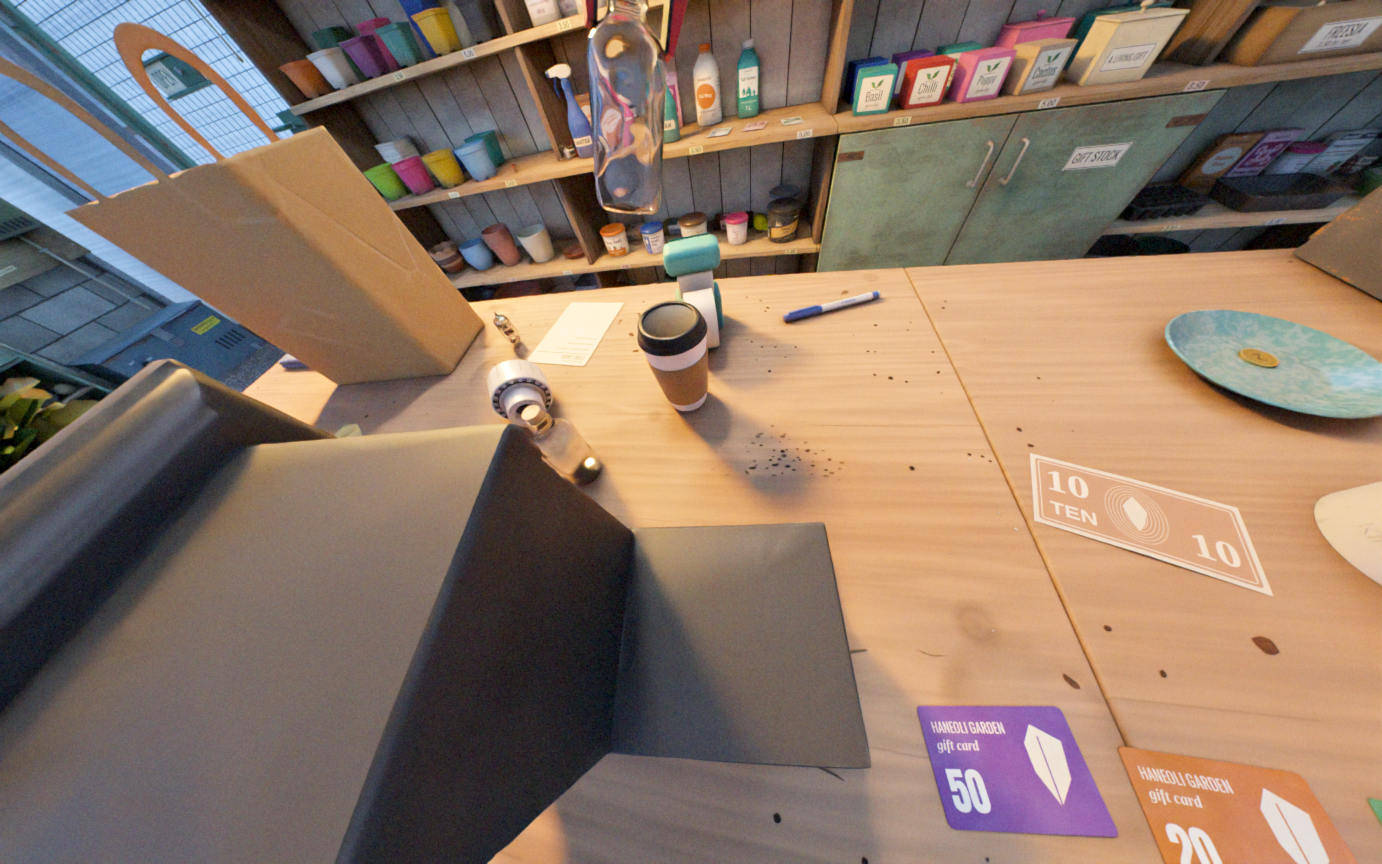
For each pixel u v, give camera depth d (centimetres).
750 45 102.0
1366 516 18.0
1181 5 85.9
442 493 6.5
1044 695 17.6
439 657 5.0
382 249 36.1
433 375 45.9
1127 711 16.6
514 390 32.7
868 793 16.5
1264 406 24.8
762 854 15.9
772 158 134.9
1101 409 27.0
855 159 101.4
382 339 40.0
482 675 5.8
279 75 110.6
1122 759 15.6
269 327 38.9
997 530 23.0
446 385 44.0
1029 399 28.7
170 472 7.3
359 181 33.7
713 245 33.2
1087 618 19.2
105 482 6.5
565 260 159.0
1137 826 14.3
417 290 40.4
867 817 16.0
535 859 16.9
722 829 16.6
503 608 6.4
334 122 127.2
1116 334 31.4
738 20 103.1
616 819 17.4
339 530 6.4
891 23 99.4
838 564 23.5
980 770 16.3
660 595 13.6
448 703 5.1
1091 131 87.7
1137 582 19.8
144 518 6.9
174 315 234.3
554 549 8.7
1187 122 83.0
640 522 27.8
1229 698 16.2
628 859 16.4
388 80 105.9
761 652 11.8
